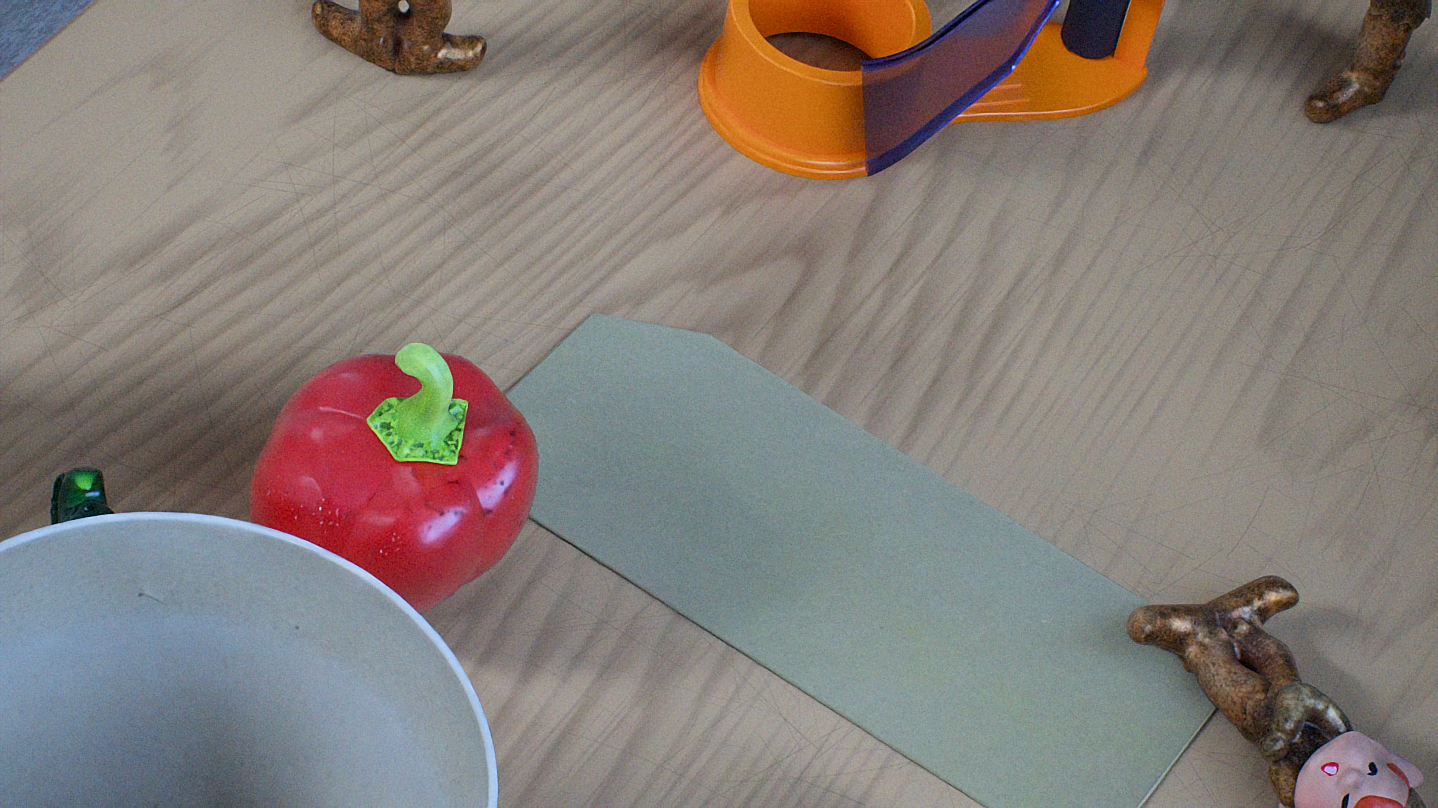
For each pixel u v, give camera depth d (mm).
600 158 1380
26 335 1280
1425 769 1251
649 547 1260
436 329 1312
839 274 1360
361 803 1114
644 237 1357
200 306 1301
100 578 1095
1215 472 1325
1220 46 1477
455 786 1075
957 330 1351
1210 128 1444
